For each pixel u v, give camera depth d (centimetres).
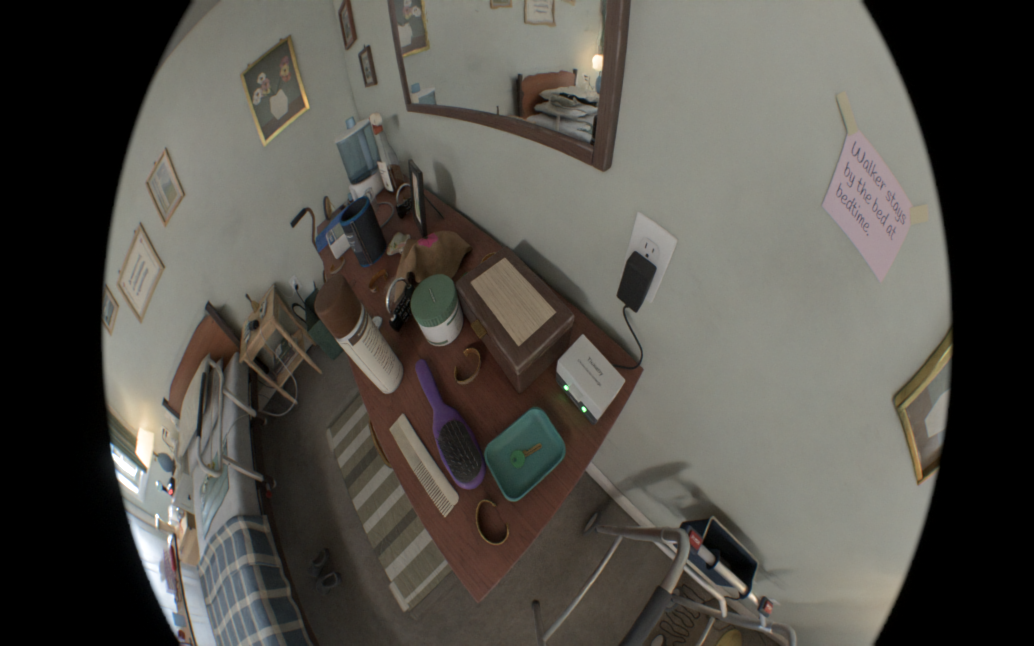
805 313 16.3
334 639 57.7
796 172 11.6
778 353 21.7
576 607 81.4
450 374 45.4
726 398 33.1
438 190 78.1
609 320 49.1
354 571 82.8
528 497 34.9
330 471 108.5
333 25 59.3
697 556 44.2
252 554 35.2
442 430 38.1
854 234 7.2
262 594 28.6
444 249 57.2
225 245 63.8
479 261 59.7
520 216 53.3
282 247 104.6
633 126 24.9
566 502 106.7
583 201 38.3
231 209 60.3
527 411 39.7
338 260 65.1
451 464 35.4
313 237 109.4
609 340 48.0
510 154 44.4
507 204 54.3
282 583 41.9
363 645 61.5
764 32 6.7
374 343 35.6
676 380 41.7
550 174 40.2
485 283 44.3
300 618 38.7
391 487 108.0
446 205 73.7
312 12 43.4
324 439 117.8
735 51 10.5
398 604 78.4
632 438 65.7
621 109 24.6
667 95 19.3
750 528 38.0
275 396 129.2
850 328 10.3
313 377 139.0
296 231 109.8
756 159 15.1
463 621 78.0
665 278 33.6
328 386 136.0
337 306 27.0
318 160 101.9
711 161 19.7
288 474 102.2
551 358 43.7
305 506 94.8
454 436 37.6
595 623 76.3
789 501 25.0
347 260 64.5
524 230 55.0
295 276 121.2
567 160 35.9
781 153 12.2
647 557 89.4
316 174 105.2
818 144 7.9
